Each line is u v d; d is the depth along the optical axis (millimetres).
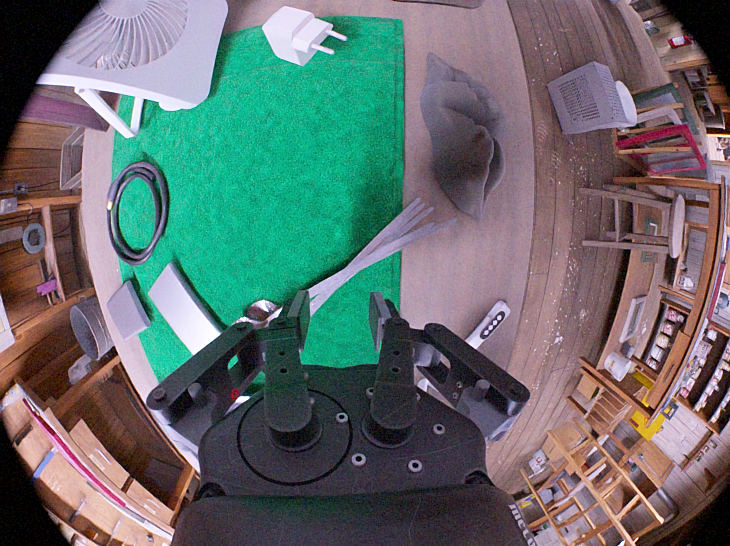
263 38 116
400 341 85
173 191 153
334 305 210
